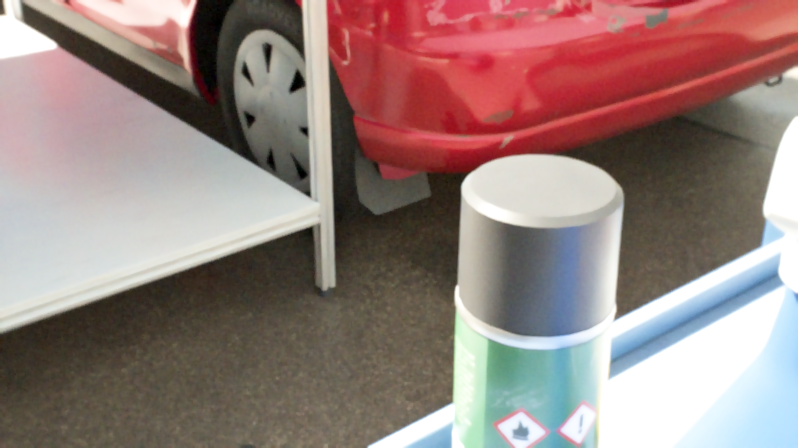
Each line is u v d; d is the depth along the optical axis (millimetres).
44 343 2191
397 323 2257
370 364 2126
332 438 1926
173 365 2123
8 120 2619
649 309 642
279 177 2590
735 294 687
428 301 2335
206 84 2757
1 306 1881
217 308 2308
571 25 2112
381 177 2323
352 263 2481
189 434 1936
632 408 547
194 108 3325
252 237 2165
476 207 418
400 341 2198
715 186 2849
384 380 2079
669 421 538
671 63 2294
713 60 2383
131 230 2128
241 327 2242
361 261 2489
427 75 2059
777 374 341
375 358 2144
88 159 2424
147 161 2417
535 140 2190
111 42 3085
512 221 407
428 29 2034
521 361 432
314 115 2153
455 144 2132
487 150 2150
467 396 457
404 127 2164
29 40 3150
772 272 707
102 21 3065
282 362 2132
